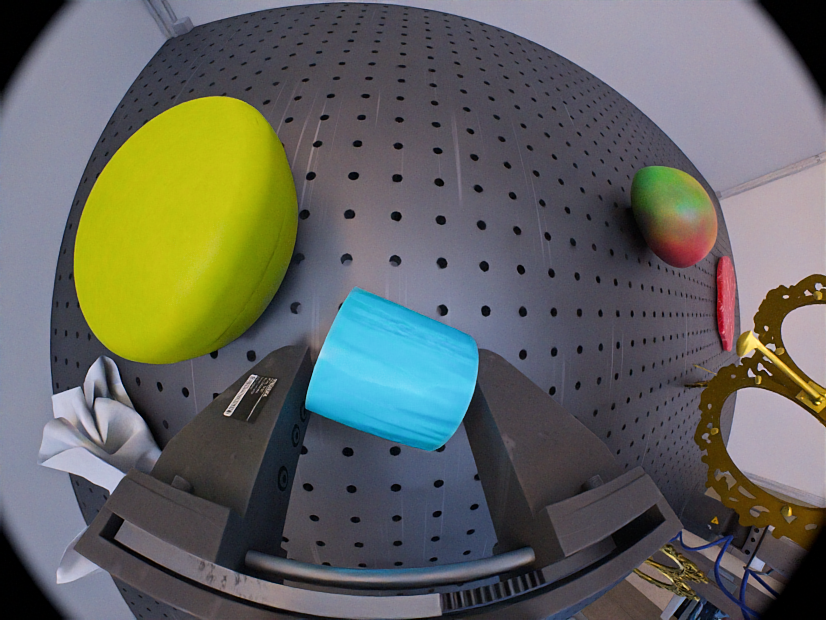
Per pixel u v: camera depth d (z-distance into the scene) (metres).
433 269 0.135
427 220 0.136
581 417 0.147
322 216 0.126
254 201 0.061
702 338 0.208
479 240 0.141
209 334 0.066
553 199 0.155
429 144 0.140
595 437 0.058
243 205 0.058
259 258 0.071
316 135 0.128
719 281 0.230
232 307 0.069
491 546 0.129
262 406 0.065
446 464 0.128
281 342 0.118
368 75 0.138
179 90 0.106
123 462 0.061
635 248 0.173
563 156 0.163
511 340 0.140
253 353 0.123
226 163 0.054
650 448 0.168
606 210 0.167
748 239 0.260
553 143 0.162
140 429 0.081
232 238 0.058
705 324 0.213
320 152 0.128
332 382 0.073
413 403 0.076
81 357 0.080
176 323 0.052
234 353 0.113
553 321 0.146
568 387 0.146
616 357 0.157
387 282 0.130
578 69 0.202
